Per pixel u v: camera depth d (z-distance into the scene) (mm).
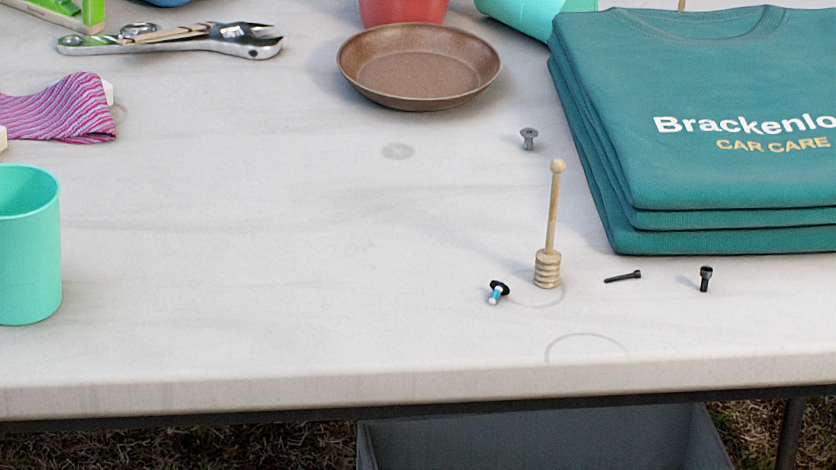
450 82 1737
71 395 1364
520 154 1644
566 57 1709
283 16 1843
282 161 1619
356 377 1387
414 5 1780
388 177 1604
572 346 1417
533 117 1699
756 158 1546
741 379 1434
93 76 1654
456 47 1779
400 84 1730
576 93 1656
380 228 1539
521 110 1709
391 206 1567
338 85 1733
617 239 1505
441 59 1773
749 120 1599
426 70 1754
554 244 1530
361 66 1754
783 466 2374
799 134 1579
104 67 1744
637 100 1609
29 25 1808
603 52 1683
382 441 2175
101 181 1580
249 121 1672
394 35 1784
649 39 1713
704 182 1495
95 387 1363
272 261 1493
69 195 1561
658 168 1513
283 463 2441
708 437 2176
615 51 1689
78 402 1368
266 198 1569
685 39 1717
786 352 1427
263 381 1379
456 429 2184
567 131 1681
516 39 1823
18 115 1659
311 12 1853
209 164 1610
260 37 1805
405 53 1781
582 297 1470
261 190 1579
